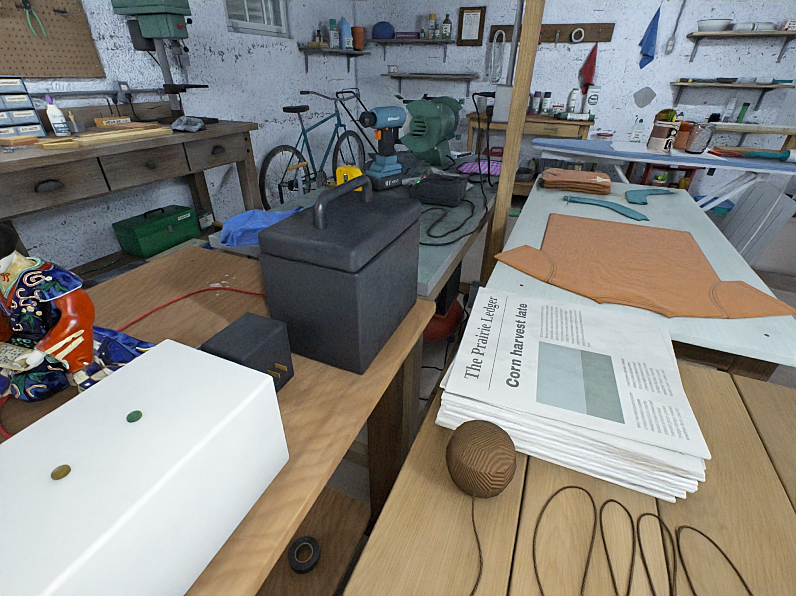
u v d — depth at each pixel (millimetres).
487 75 3902
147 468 248
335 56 3996
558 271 879
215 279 704
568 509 425
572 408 453
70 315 421
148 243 2256
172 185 2631
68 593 199
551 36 3530
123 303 628
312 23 3570
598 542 396
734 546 395
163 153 1888
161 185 2558
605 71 3511
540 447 468
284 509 341
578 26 3420
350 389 469
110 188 1703
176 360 339
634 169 3493
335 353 488
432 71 4085
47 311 420
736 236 2827
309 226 452
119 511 224
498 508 425
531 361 525
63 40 1896
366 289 441
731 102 3218
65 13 1848
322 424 422
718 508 429
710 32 2950
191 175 2644
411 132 1448
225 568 300
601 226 1143
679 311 739
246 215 932
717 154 1649
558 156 1923
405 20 3963
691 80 3183
